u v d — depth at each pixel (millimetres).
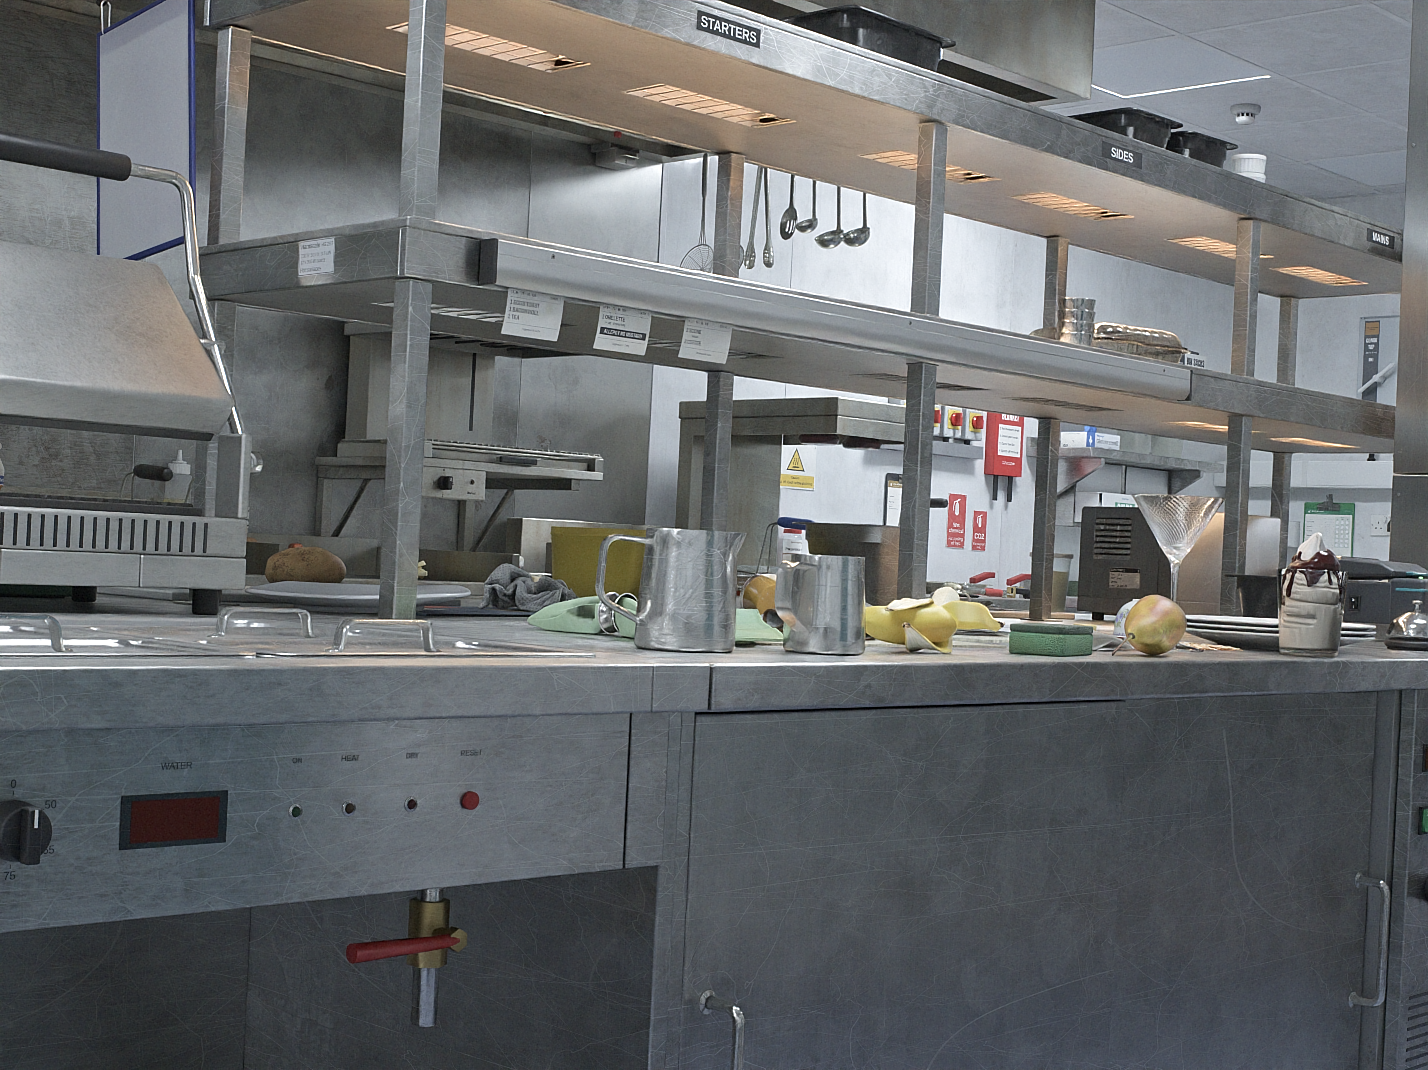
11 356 1950
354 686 1394
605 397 6006
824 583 1888
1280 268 3826
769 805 1776
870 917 1880
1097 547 3852
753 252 5770
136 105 2462
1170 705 2284
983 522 7355
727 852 1739
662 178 6142
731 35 2402
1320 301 8282
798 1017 1812
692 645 1800
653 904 1655
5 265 2063
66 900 1270
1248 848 2420
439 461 4922
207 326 2193
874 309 2607
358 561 5107
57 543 1954
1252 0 5502
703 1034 1725
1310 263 3747
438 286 2166
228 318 2377
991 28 4735
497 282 2137
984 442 7349
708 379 2992
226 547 2089
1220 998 2385
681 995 1707
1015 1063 2053
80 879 1277
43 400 1960
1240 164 3955
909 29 3015
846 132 2809
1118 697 2078
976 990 2002
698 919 1716
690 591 1802
